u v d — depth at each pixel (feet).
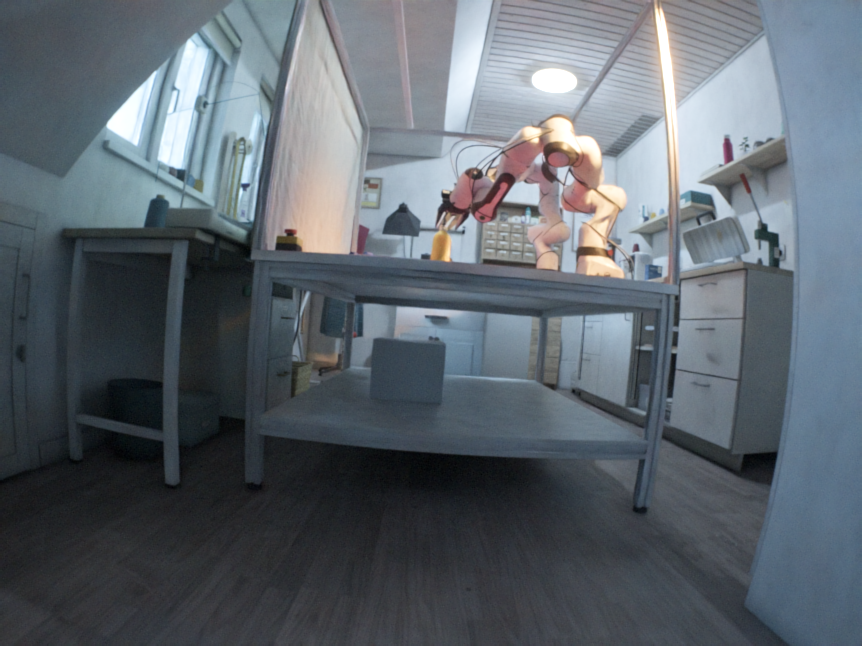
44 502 2.991
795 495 2.272
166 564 2.699
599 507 4.719
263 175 4.445
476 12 8.275
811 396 2.284
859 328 1.909
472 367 10.469
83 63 2.991
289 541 3.469
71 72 2.948
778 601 2.138
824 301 2.226
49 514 2.829
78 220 4.250
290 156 5.365
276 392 7.336
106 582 2.248
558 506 4.757
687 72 9.633
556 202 8.217
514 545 3.771
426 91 11.259
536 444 4.495
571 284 4.499
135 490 3.820
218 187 7.985
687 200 10.144
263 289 4.477
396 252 16.302
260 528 3.617
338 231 8.635
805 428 2.299
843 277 2.054
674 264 4.475
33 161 3.295
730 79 8.694
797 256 2.504
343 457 6.078
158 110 5.994
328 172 7.307
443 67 9.954
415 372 6.211
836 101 1.951
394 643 2.302
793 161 2.474
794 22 2.169
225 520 3.639
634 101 11.812
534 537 3.946
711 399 6.581
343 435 4.515
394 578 3.090
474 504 4.746
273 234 5.092
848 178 1.956
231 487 4.435
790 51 2.296
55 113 3.135
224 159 8.040
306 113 5.731
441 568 3.301
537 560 3.484
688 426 7.182
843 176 1.999
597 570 3.280
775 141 6.490
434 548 3.646
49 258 3.831
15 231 3.203
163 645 1.852
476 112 14.138
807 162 2.328
